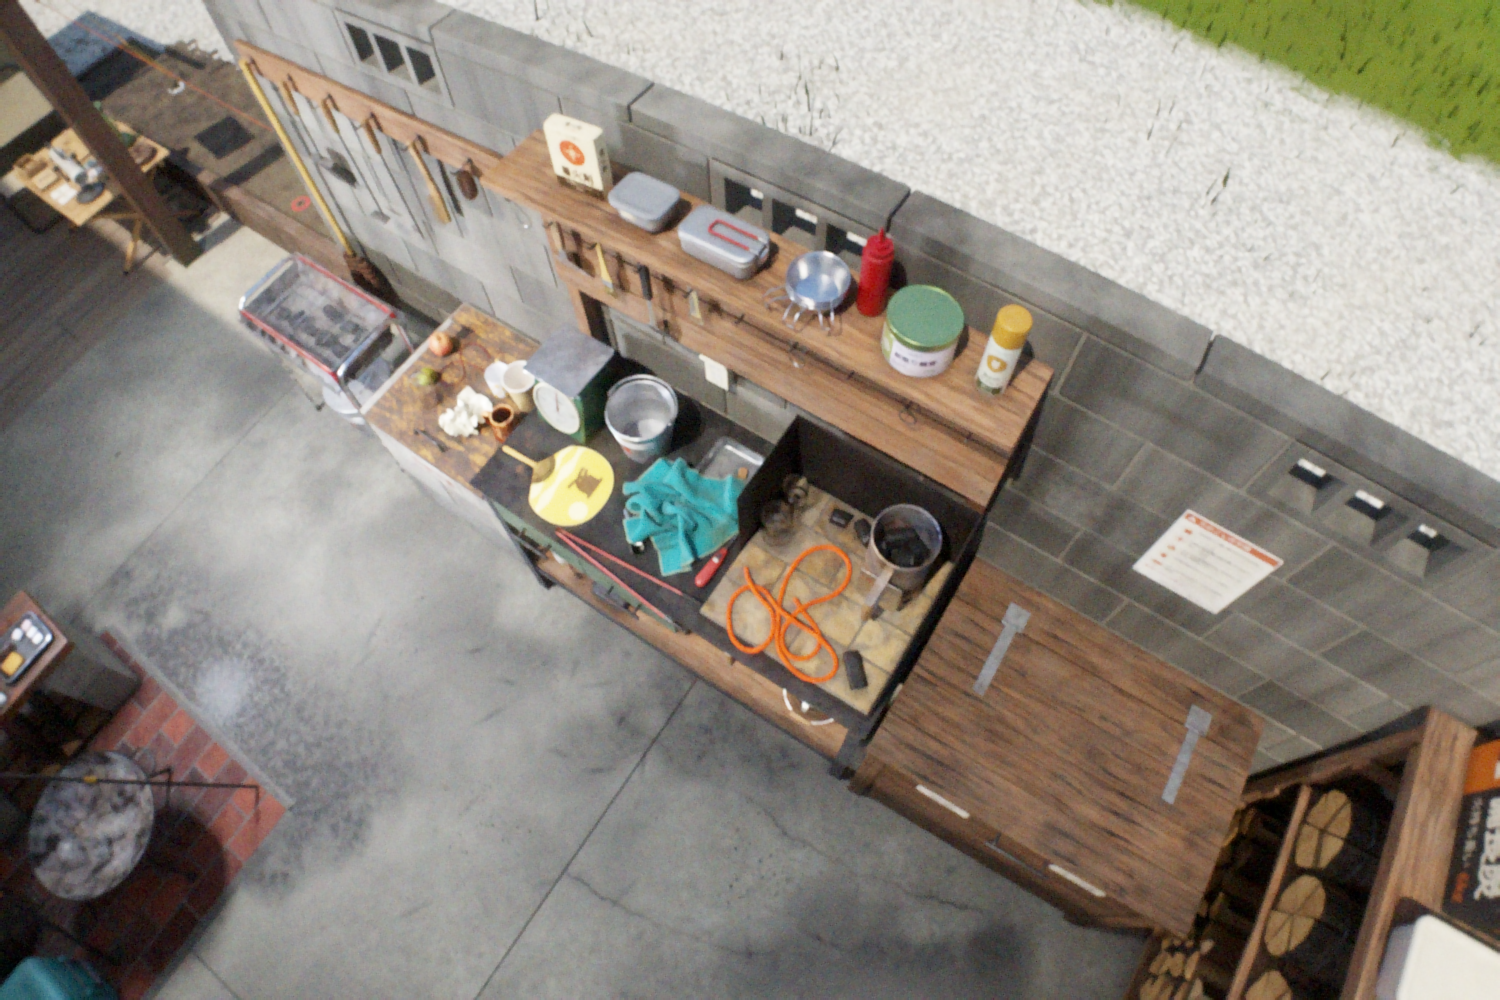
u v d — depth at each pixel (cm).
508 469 238.8
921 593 216.9
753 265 161.1
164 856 254.7
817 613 214.0
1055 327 147.6
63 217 403.6
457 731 280.0
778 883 257.7
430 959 244.3
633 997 240.7
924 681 209.9
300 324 289.7
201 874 252.6
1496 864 132.6
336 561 310.0
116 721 276.4
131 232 396.9
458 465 261.6
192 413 342.8
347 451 333.5
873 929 250.8
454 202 242.1
